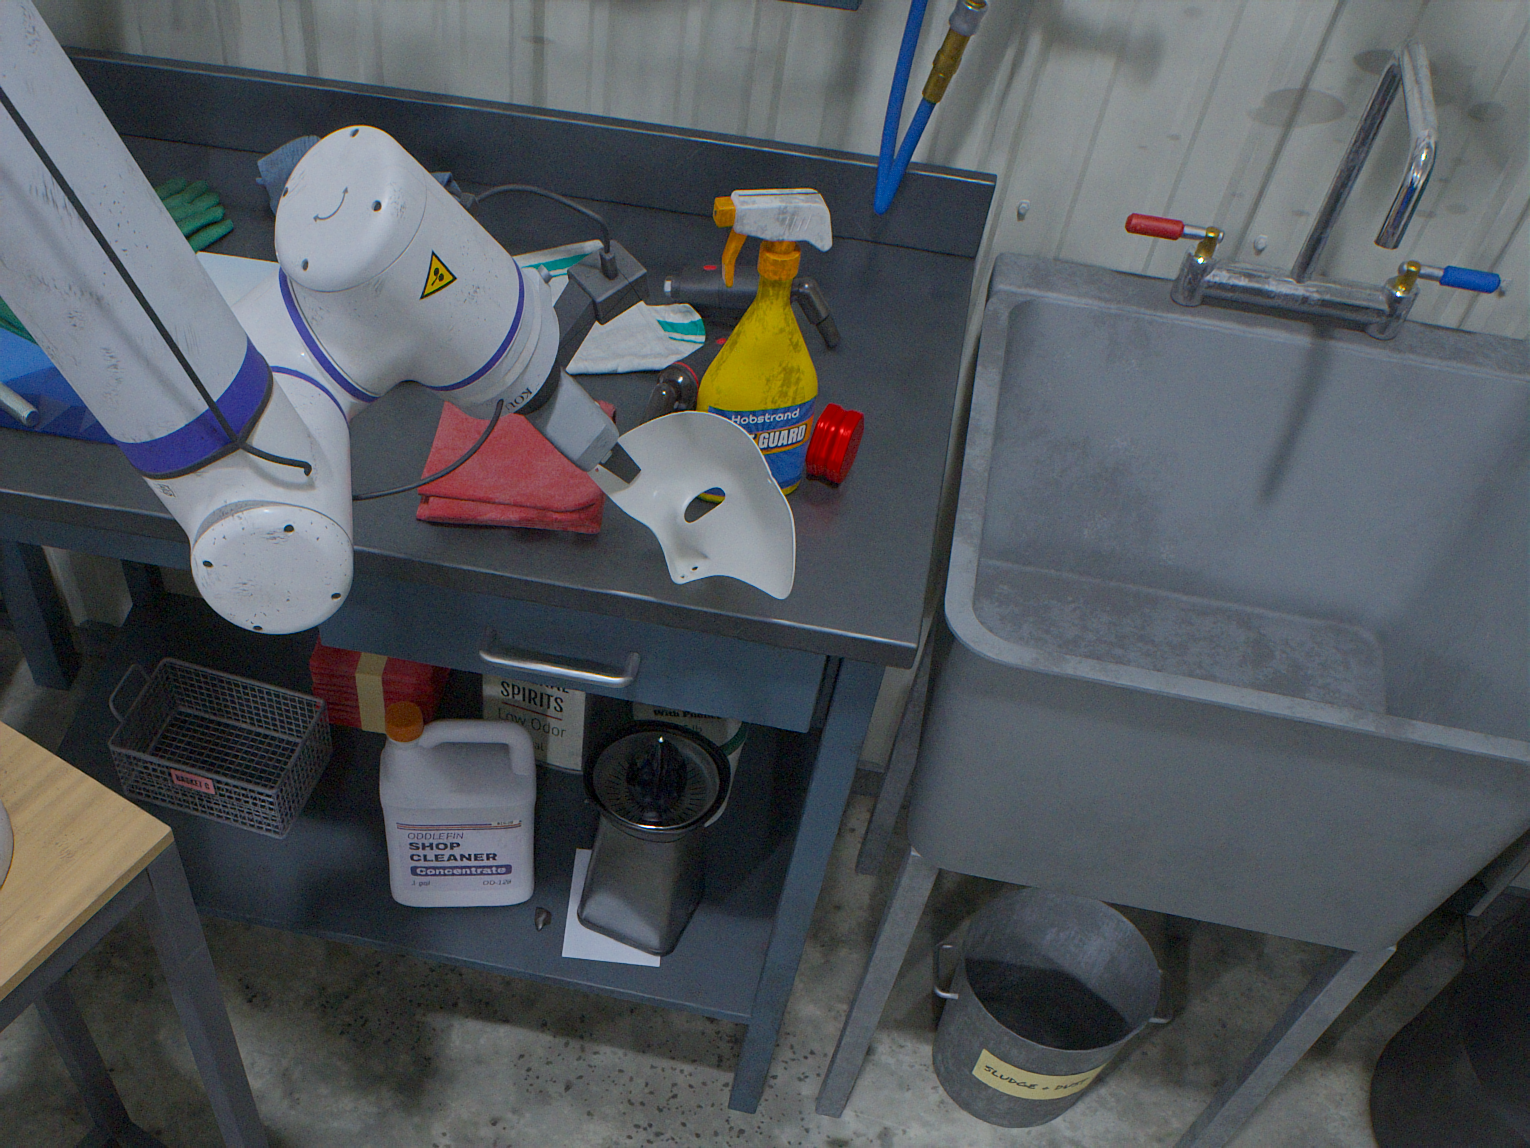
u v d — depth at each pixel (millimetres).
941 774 1464
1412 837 1370
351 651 2028
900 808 2155
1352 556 1676
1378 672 1715
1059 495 1699
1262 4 1357
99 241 709
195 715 2114
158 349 785
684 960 1927
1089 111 1468
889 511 1366
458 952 1928
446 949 1930
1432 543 1632
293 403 920
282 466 869
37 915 1124
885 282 1534
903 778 2100
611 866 1832
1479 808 1316
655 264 1542
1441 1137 1946
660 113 1570
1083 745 1365
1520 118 1384
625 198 1586
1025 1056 1910
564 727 1997
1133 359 1554
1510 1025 1795
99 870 1145
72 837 1160
